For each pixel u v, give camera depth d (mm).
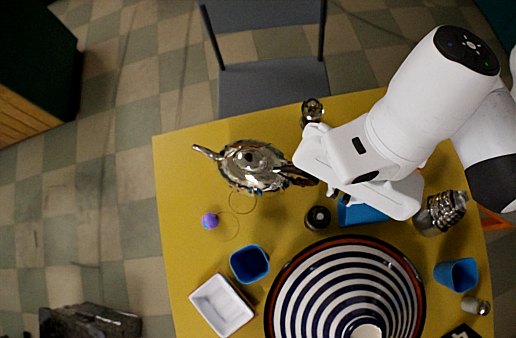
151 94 1632
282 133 655
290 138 649
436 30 204
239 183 528
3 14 1010
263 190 525
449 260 487
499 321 997
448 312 492
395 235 559
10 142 1565
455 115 211
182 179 664
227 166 532
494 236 1127
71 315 1083
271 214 613
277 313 487
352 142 304
